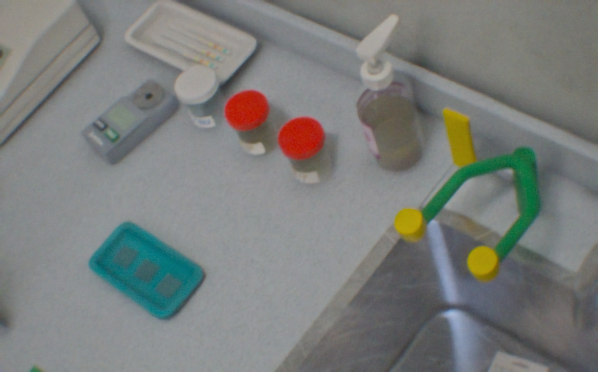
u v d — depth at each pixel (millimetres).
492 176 1040
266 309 1019
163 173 1156
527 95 997
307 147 1040
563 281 949
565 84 938
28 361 1055
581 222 982
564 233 980
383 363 1132
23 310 1096
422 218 893
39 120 1260
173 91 1227
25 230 1161
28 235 1156
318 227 1059
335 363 1033
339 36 1125
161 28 1294
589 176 980
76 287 1095
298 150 1041
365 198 1065
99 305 1074
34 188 1196
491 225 1007
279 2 1196
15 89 1224
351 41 1116
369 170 1084
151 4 1331
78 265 1112
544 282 971
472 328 1162
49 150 1225
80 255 1119
